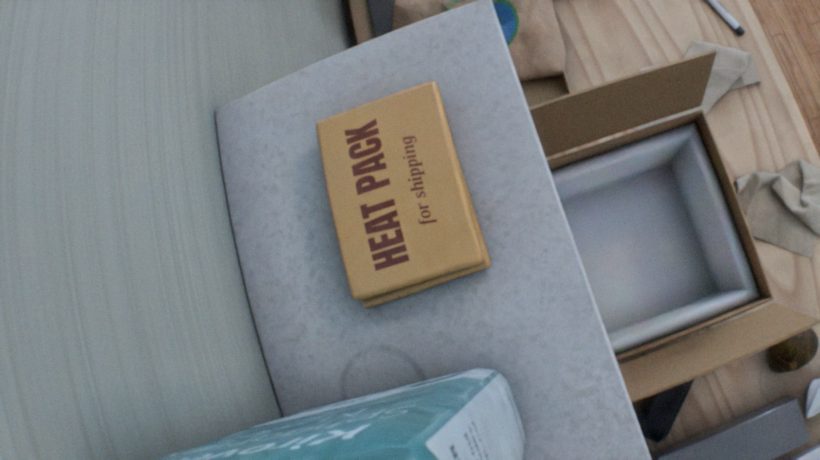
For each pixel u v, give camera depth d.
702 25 0.989
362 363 0.382
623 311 0.881
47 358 0.163
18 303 0.154
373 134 0.385
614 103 0.664
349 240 0.372
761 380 0.889
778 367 0.850
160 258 0.287
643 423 0.797
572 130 0.691
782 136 0.958
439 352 0.385
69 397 0.170
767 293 0.722
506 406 0.318
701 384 0.887
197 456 0.176
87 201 0.225
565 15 0.986
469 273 0.386
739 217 0.742
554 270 0.396
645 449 0.377
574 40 0.978
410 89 0.391
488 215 0.401
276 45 0.605
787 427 0.833
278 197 0.400
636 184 0.914
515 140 0.410
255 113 0.411
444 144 0.384
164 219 0.303
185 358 0.281
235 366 0.337
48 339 0.168
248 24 0.527
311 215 0.399
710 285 0.890
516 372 0.384
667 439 0.871
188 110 0.368
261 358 0.377
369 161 0.382
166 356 0.262
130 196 0.270
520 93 0.416
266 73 0.554
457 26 0.425
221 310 0.344
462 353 0.385
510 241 0.399
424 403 0.214
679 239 0.901
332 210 0.376
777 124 0.961
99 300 0.216
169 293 0.287
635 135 0.751
